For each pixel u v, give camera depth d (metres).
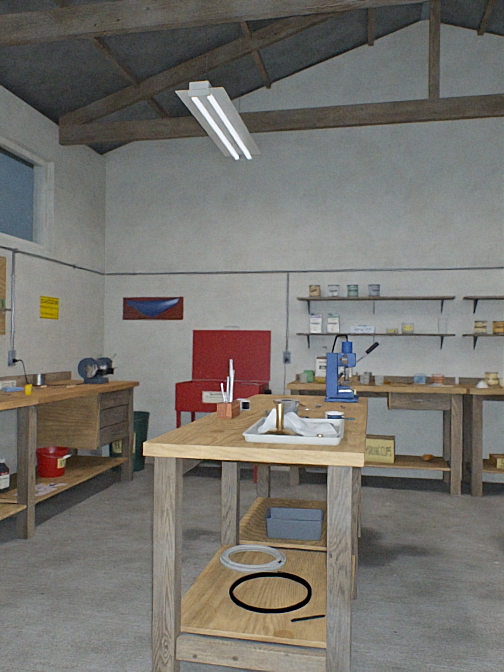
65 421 4.575
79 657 2.242
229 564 2.598
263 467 3.810
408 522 3.996
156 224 5.898
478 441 4.695
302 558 2.721
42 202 5.000
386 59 5.443
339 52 5.523
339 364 3.502
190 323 5.814
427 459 5.054
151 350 5.896
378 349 5.434
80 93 4.867
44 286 4.903
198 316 5.798
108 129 5.009
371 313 5.450
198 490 4.811
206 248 5.787
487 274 5.243
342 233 5.512
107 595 2.795
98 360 4.838
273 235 5.649
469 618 2.595
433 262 5.340
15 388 3.963
